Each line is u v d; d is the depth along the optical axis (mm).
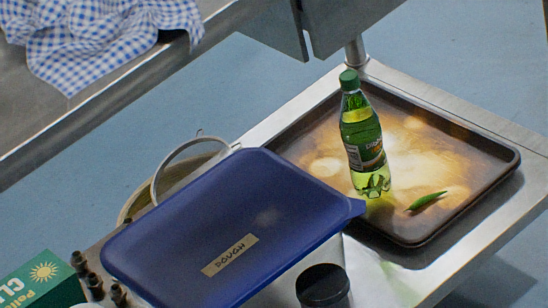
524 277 2664
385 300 2376
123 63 1782
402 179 2568
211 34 1834
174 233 2365
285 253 2277
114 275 2327
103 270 2567
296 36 2017
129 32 1817
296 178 2405
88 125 1757
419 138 2642
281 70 3283
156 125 3225
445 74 3153
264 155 2465
